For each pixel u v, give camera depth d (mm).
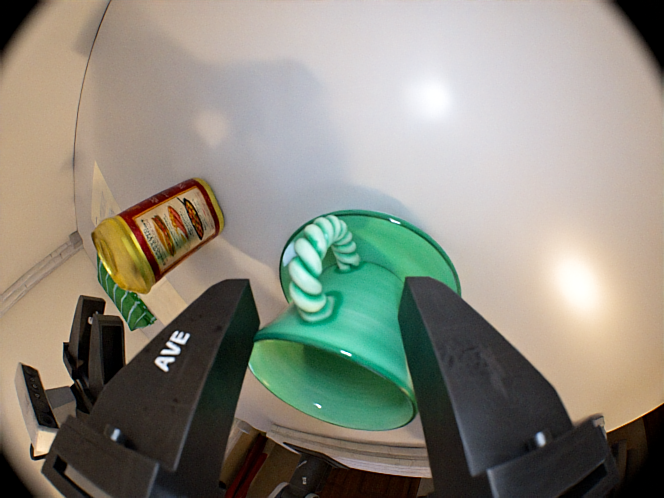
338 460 410
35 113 120
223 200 173
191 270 248
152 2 90
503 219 106
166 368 53
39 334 331
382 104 102
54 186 268
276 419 495
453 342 60
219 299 80
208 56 113
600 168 66
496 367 50
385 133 109
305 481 376
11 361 212
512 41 59
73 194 350
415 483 836
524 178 91
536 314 123
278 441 510
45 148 184
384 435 322
